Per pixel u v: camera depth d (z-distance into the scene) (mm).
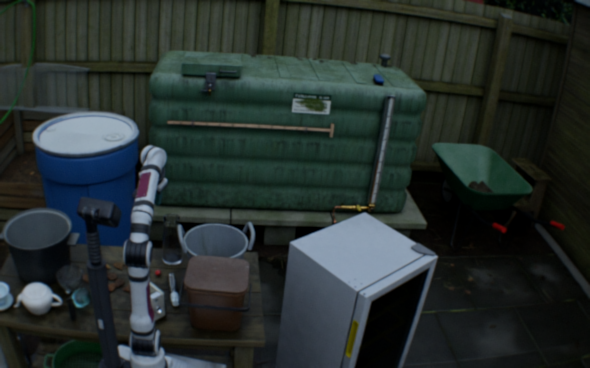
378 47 4253
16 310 1712
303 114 3375
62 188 2628
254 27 4073
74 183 2568
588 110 3680
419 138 4683
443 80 4445
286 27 4104
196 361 1736
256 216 3589
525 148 4853
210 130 3363
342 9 4078
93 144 2651
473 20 4164
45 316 1721
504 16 4076
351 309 2052
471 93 4476
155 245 3579
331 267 2126
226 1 3953
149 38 4015
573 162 3901
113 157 2619
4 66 3874
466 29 4246
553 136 4214
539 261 3845
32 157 4000
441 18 4135
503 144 4808
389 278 2094
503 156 4867
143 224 1282
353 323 2060
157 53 4078
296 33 4132
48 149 2500
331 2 3996
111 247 2166
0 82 3985
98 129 2833
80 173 2550
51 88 4086
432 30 4227
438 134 4680
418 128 3511
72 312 1718
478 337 3026
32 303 1678
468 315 3216
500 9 4182
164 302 1803
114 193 2732
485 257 3855
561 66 4482
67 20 3845
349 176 3600
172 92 3195
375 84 3420
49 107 4041
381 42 4238
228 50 4138
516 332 3074
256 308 1937
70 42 3933
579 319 3191
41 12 3772
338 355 2186
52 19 3817
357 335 2063
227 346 1843
